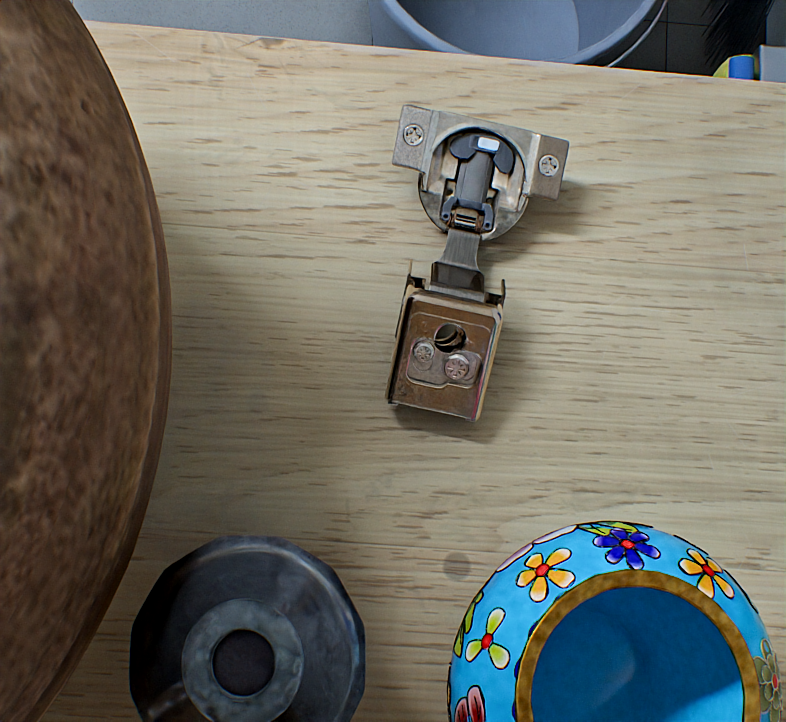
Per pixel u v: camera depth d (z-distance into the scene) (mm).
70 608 296
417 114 454
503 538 455
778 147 484
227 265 463
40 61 292
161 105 470
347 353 461
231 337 459
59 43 303
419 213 471
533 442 461
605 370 467
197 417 454
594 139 480
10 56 283
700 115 484
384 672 445
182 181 466
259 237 465
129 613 442
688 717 423
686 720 423
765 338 473
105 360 292
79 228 288
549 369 465
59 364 279
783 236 479
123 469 303
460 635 384
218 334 459
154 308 314
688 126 483
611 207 476
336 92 476
